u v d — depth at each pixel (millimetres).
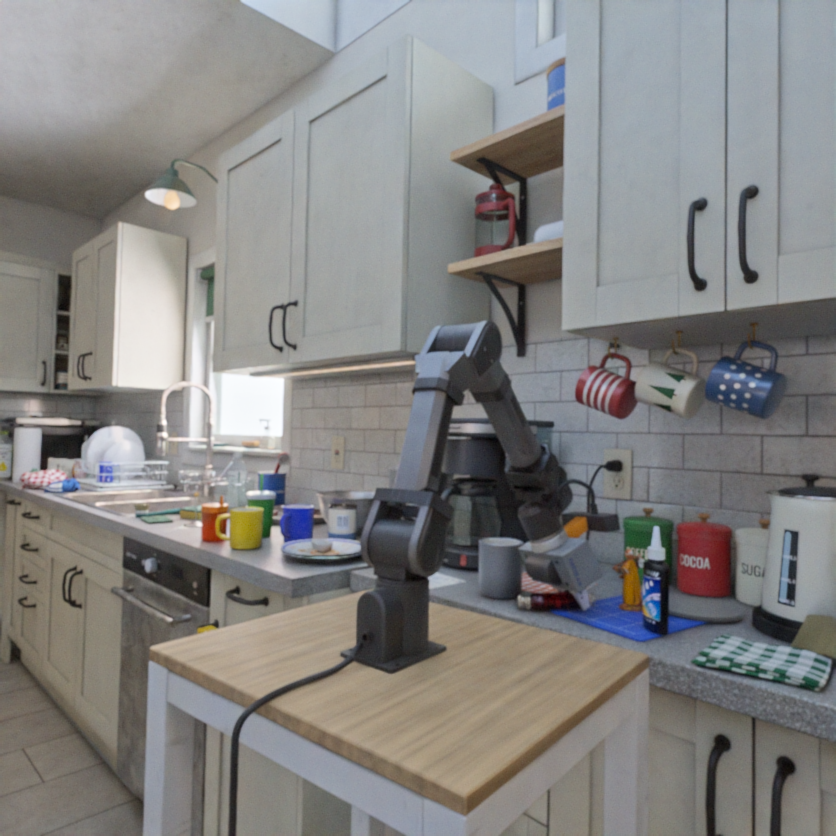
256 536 1523
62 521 2526
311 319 1752
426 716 558
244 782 1426
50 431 3547
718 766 806
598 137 1113
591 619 984
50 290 3633
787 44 903
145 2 2031
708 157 971
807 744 736
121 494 2801
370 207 1581
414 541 687
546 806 988
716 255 957
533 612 1028
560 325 1552
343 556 1360
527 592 1158
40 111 2749
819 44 874
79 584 2314
